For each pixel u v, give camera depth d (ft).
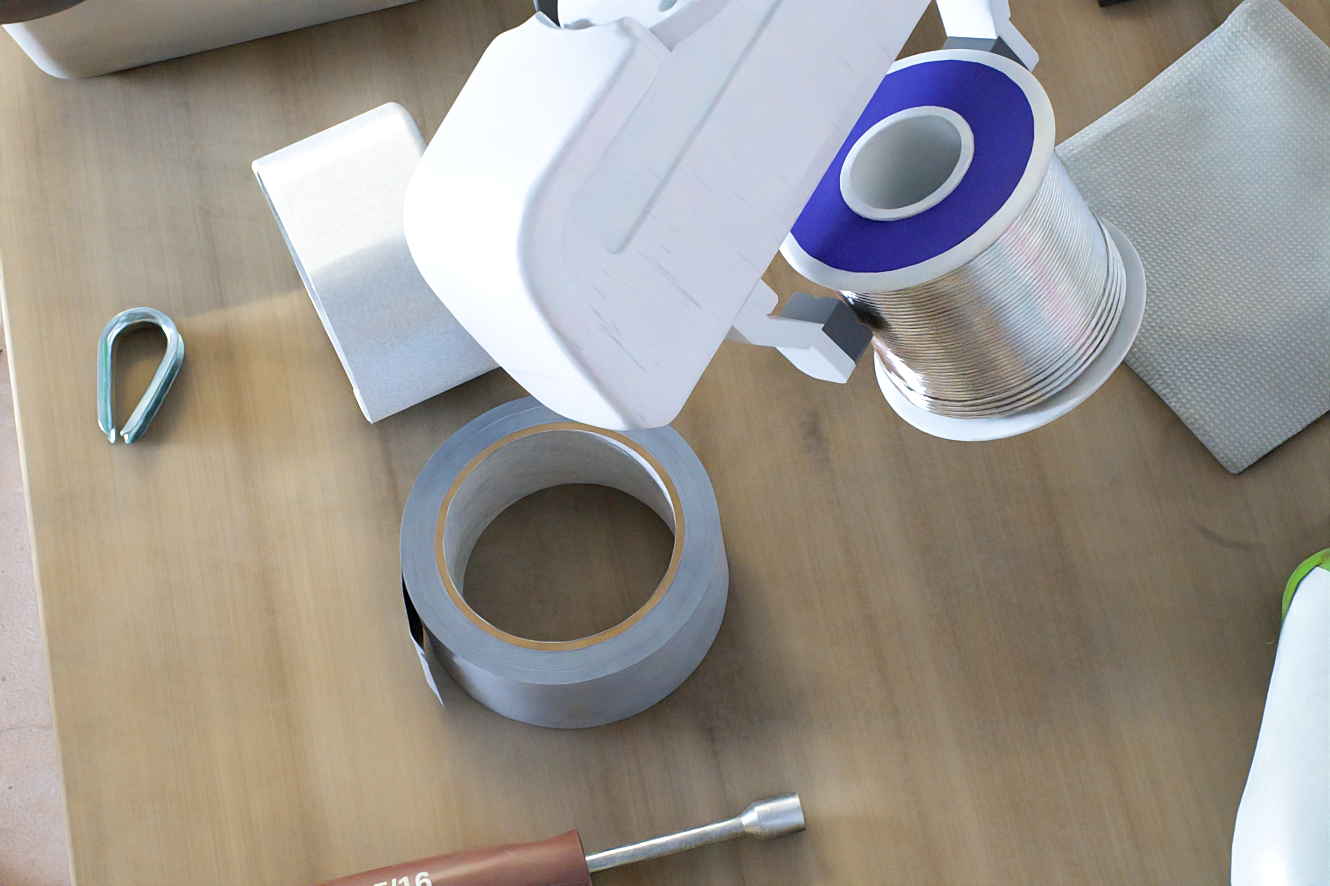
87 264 3.662
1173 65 3.635
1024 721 3.300
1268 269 3.502
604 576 3.420
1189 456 3.424
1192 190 3.554
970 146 2.346
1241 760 3.259
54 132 3.751
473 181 2.164
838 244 2.357
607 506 3.458
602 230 2.190
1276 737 3.086
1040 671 3.324
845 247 2.351
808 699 3.333
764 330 2.324
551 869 3.193
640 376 2.217
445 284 2.218
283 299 3.617
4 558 6.784
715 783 3.298
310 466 3.513
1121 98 3.643
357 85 3.744
